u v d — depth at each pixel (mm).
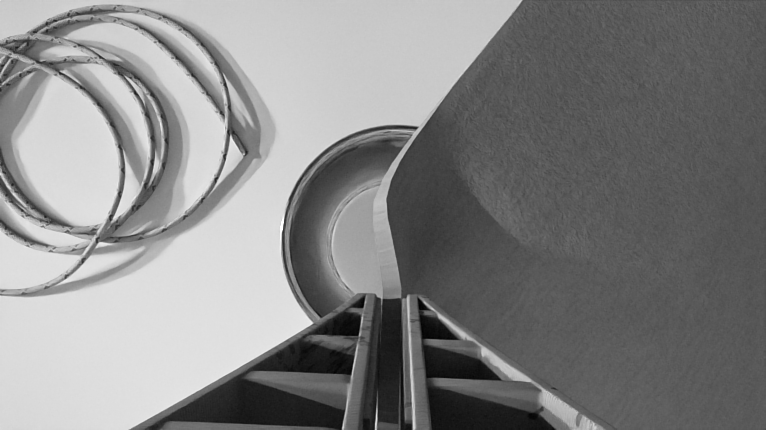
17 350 248
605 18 173
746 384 176
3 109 254
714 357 170
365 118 251
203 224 249
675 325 165
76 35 255
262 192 250
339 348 98
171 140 252
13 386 247
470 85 153
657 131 170
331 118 251
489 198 149
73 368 247
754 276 178
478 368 98
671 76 176
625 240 160
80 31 255
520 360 152
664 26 179
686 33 181
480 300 149
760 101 186
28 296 249
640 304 161
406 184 143
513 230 150
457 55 252
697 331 167
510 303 149
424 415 74
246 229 249
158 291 248
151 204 250
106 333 247
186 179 251
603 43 170
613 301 158
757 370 178
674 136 171
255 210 249
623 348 159
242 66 253
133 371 246
